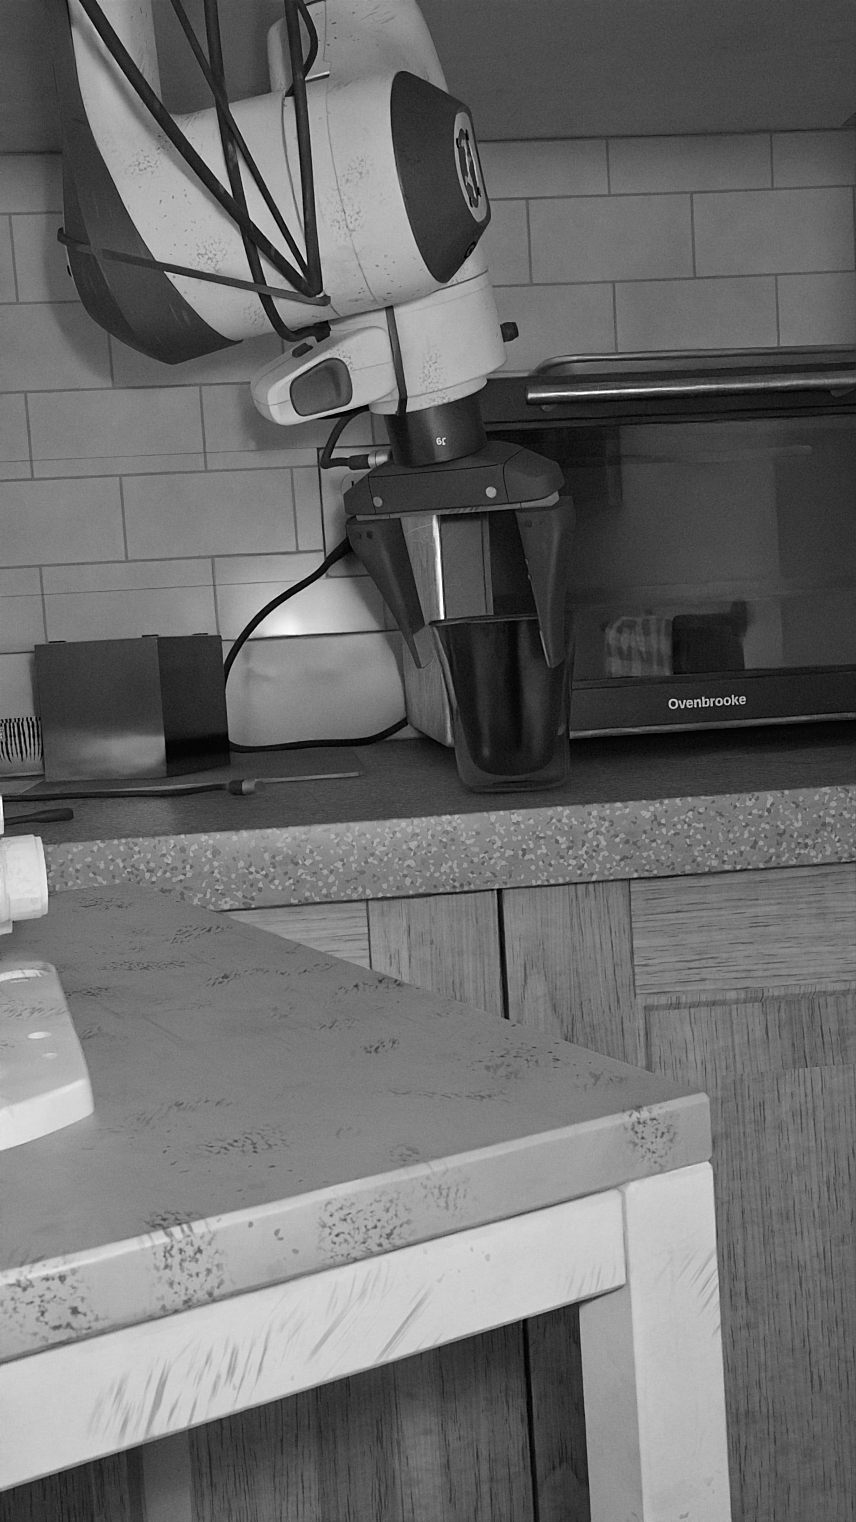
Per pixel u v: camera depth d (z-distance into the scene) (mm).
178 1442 712
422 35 689
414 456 766
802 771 855
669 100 1260
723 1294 827
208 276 627
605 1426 344
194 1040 411
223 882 740
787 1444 835
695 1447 338
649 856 762
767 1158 822
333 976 480
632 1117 327
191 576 1335
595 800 772
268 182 612
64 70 621
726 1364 830
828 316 1378
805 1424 835
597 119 1295
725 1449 342
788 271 1371
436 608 992
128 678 1049
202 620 1339
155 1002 459
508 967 799
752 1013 823
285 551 1342
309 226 609
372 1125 328
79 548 1324
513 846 754
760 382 942
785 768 878
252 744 1339
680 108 1281
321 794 894
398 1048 389
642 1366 330
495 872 754
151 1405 276
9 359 1306
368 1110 339
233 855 740
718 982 812
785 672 1006
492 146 1336
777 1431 834
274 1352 288
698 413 988
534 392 928
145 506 1327
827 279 1375
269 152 612
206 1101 354
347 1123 331
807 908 814
